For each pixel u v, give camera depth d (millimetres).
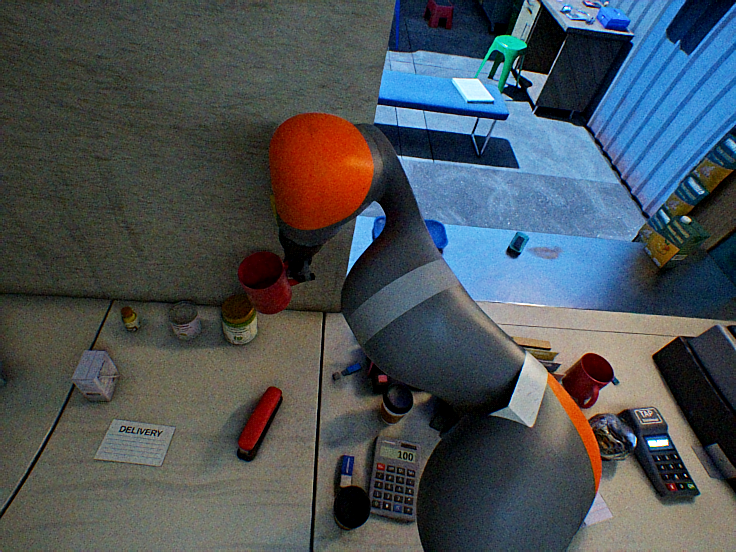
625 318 1287
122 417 892
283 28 603
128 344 996
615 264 1438
